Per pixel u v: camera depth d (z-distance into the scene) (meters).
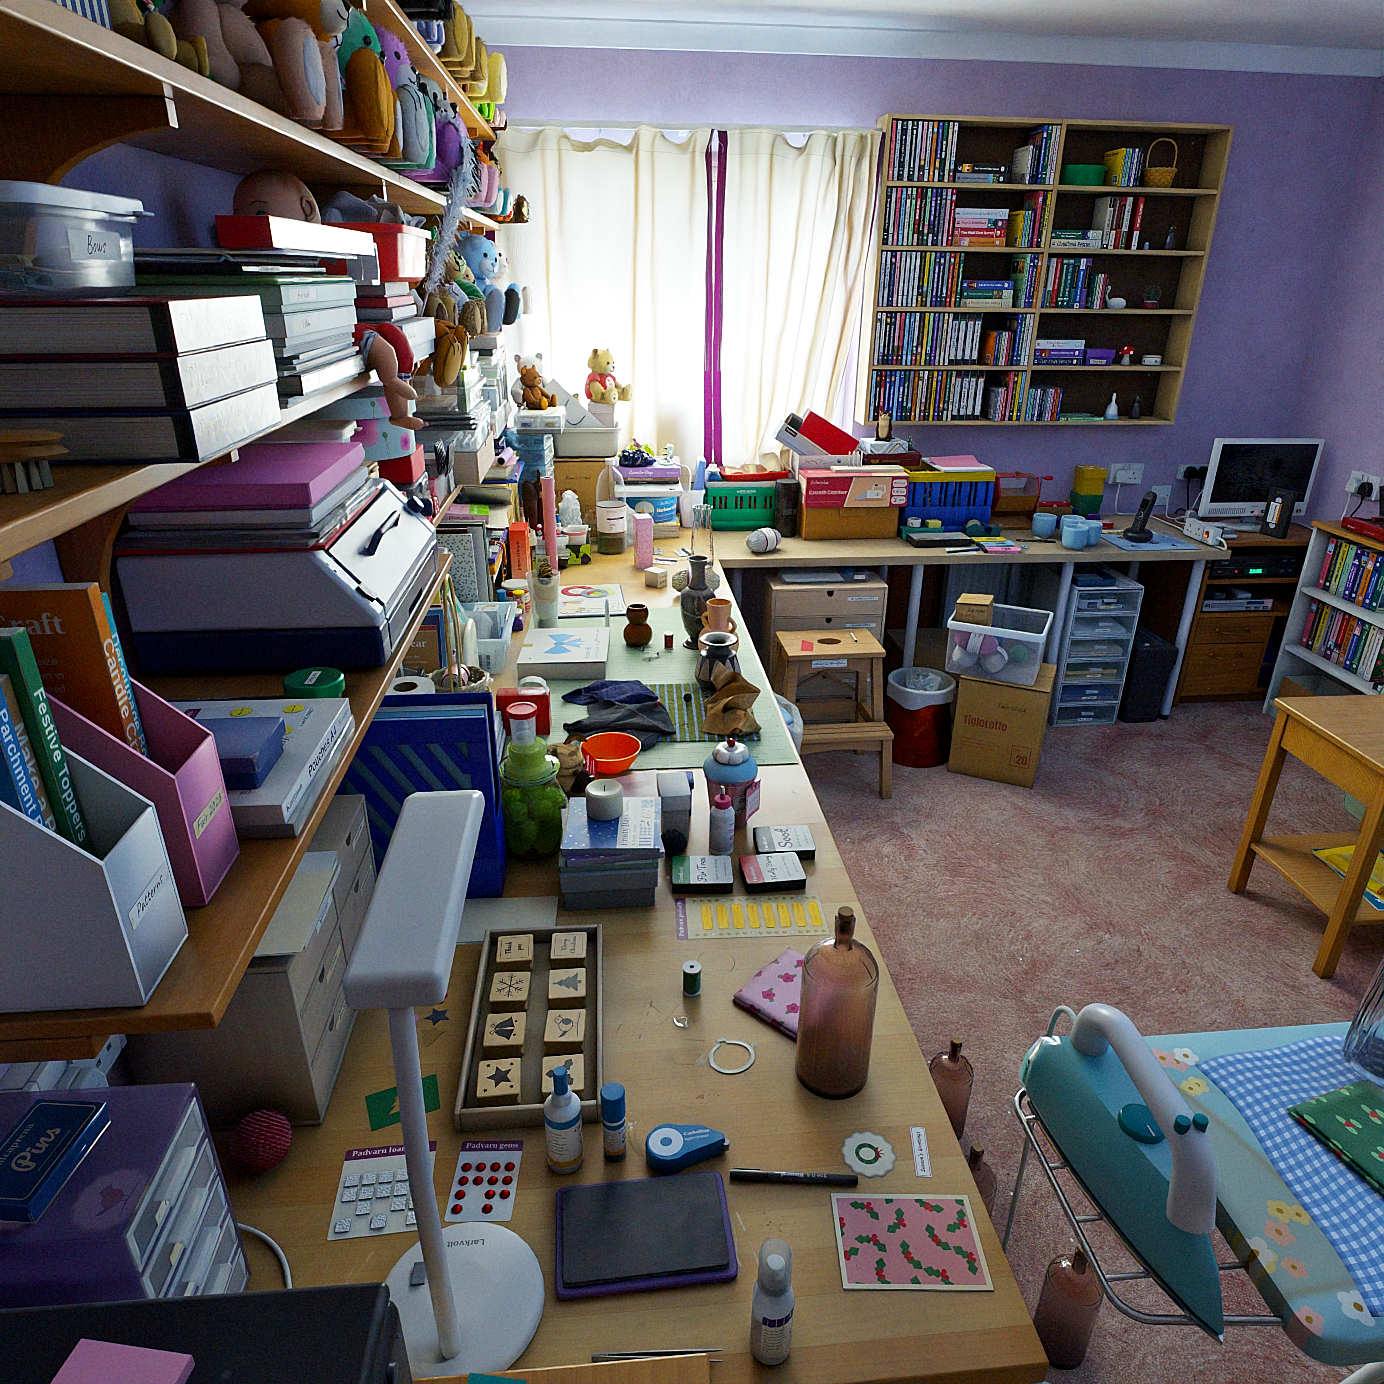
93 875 0.555
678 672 2.308
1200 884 2.779
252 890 0.713
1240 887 2.729
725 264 3.409
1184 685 3.893
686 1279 0.904
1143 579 4.122
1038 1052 0.966
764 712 2.102
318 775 0.848
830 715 3.526
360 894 1.279
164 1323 0.600
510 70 3.192
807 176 3.296
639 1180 1.004
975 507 3.586
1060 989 2.364
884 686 4.064
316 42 1.019
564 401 3.359
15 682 0.555
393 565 1.208
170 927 0.636
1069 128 3.391
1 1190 0.684
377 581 1.134
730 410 3.630
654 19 3.139
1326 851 2.608
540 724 1.982
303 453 1.186
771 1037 1.209
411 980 0.658
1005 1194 1.831
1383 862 2.546
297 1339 0.593
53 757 0.581
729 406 3.623
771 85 3.283
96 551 0.945
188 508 1.024
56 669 0.646
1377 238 3.476
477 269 2.809
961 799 3.223
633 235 3.353
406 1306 0.864
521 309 3.218
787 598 3.317
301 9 1.133
